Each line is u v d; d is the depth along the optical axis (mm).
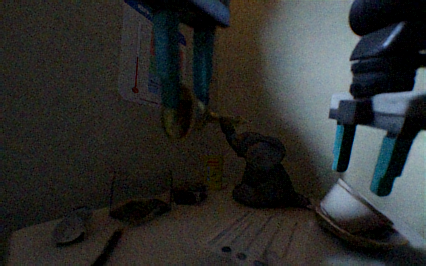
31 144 358
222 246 232
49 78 387
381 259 212
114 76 507
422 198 456
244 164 825
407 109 174
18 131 344
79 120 430
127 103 536
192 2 148
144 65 592
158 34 154
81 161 429
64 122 405
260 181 415
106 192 473
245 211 371
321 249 231
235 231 277
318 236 267
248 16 904
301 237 262
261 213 361
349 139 275
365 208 233
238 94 893
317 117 640
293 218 339
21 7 356
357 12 208
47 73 384
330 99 619
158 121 632
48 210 374
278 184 401
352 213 243
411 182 472
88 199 437
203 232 272
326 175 602
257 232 275
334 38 631
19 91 348
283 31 766
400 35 173
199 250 223
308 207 390
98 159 461
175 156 693
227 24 197
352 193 251
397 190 487
